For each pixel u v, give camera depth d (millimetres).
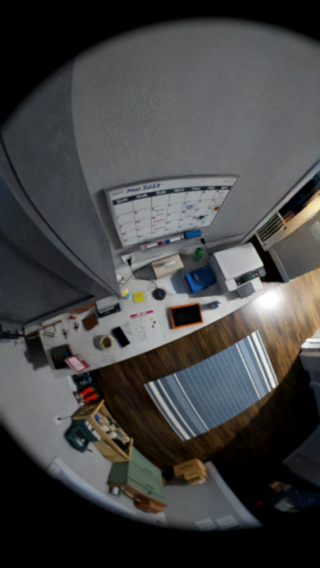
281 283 2767
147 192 490
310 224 1945
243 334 2164
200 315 1132
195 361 1810
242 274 1193
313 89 141
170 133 305
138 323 971
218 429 1471
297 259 2391
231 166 545
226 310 1232
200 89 180
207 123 308
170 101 197
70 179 182
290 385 2090
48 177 95
